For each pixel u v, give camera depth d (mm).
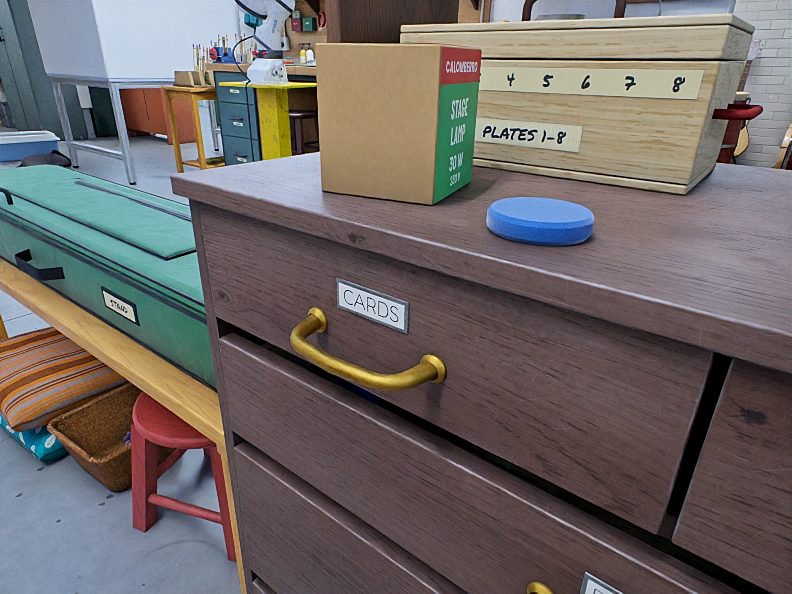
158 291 776
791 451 225
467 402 333
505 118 483
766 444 231
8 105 6601
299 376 455
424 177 365
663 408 254
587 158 450
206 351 727
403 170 370
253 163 511
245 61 3609
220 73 3466
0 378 1262
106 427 1269
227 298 479
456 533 382
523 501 331
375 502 435
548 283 260
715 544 260
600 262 271
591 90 431
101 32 3474
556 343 279
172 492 1161
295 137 3425
